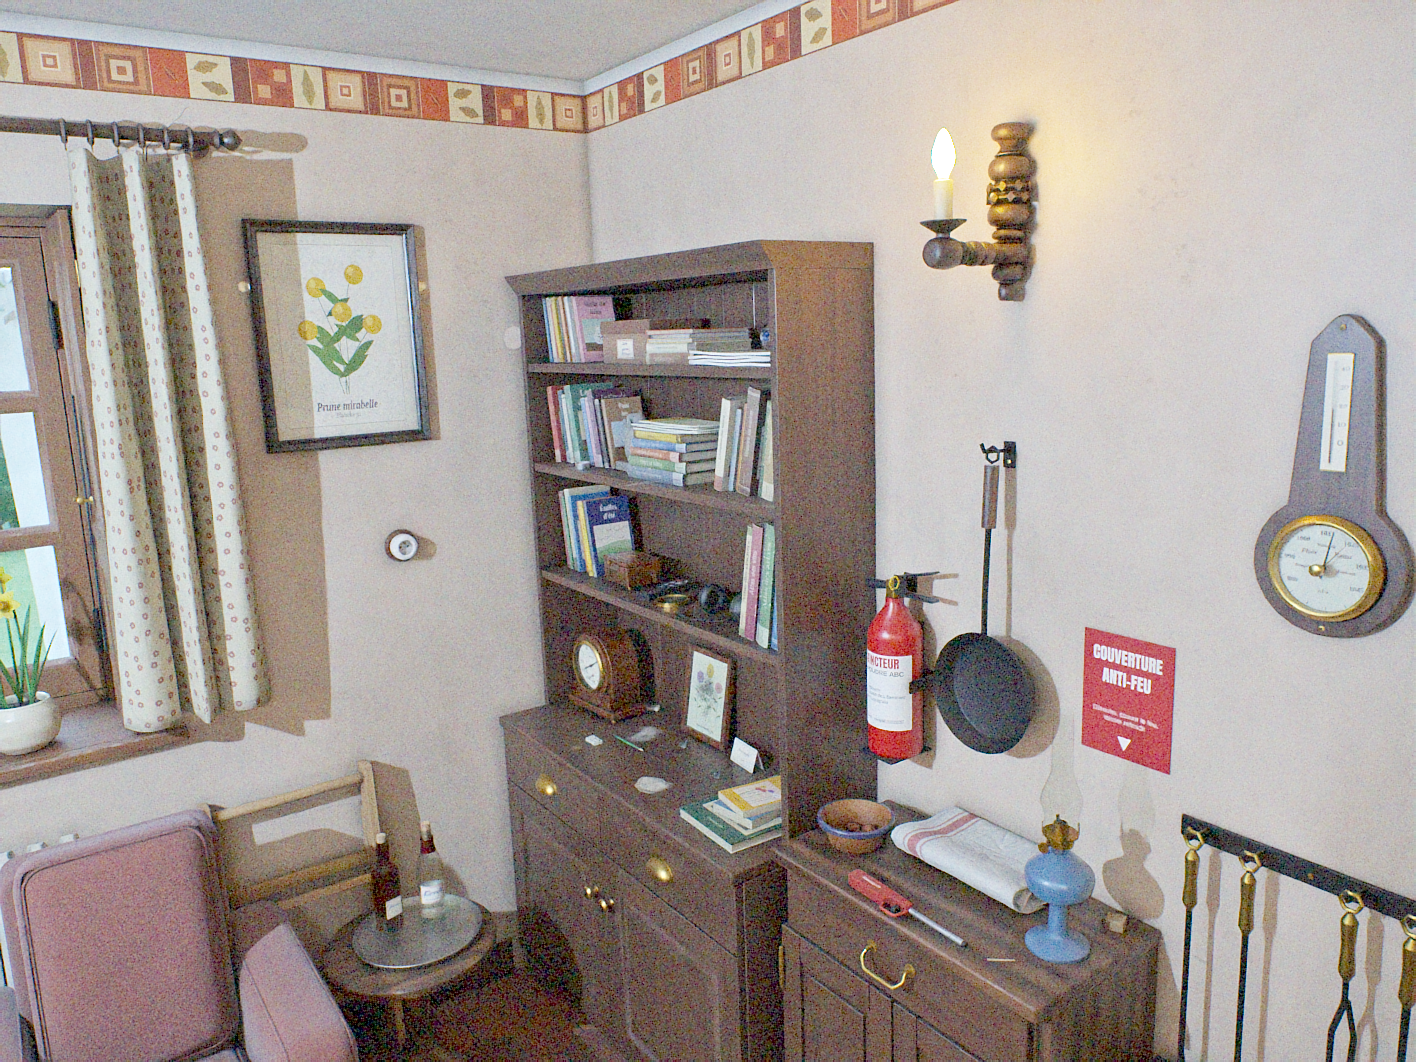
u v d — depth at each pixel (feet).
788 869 6.384
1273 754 4.877
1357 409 4.321
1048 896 5.186
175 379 7.478
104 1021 6.337
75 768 7.499
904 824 6.325
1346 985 4.566
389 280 8.363
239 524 7.485
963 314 6.036
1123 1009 5.385
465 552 9.064
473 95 8.592
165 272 7.348
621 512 9.135
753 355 6.559
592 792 8.058
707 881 6.817
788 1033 6.727
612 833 7.868
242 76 7.567
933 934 5.522
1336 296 4.388
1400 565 4.266
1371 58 4.165
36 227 7.823
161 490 7.333
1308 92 4.371
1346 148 4.282
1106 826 5.699
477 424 8.980
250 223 7.662
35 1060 6.347
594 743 8.620
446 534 8.940
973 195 5.863
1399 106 4.108
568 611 9.584
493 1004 9.410
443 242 8.602
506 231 8.910
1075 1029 5.133
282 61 7.713
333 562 8.399
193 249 7.058
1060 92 5.327
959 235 5.983
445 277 8.649
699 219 8.028
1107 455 5.385
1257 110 4.549
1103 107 5.143
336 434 8.271
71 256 7.061
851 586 6.808
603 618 9.818
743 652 6.930
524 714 9.390
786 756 6.660
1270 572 4.646
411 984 7.374
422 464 8.733
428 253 8.537
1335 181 4.332
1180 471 5.068
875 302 6.603
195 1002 6.652
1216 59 4.663
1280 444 4.660
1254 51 4.526
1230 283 4.746
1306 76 4.369
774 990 6.862
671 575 8.949
